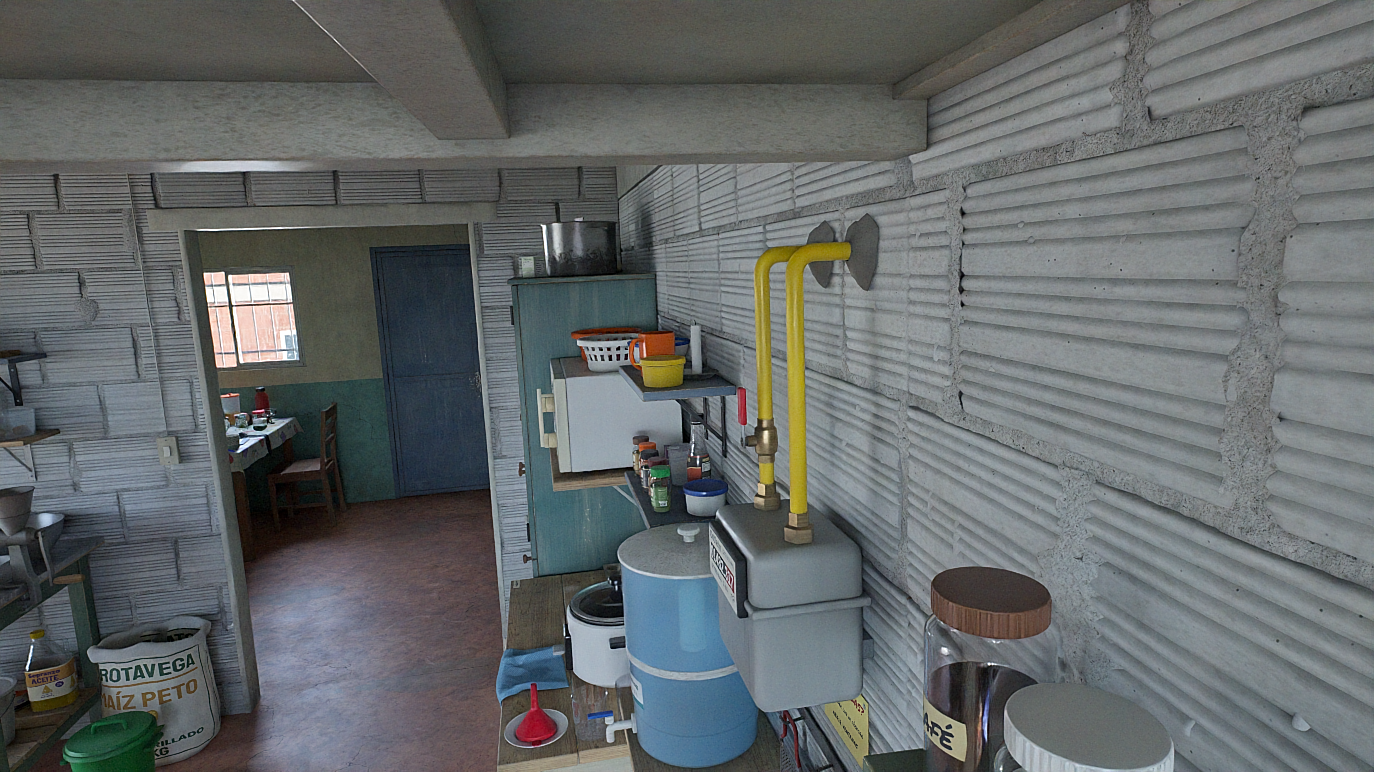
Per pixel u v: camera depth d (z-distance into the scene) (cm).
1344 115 34.4
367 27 34.6
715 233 164.6
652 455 171.2
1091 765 37.9
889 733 92.4
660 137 67.9
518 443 337.5
